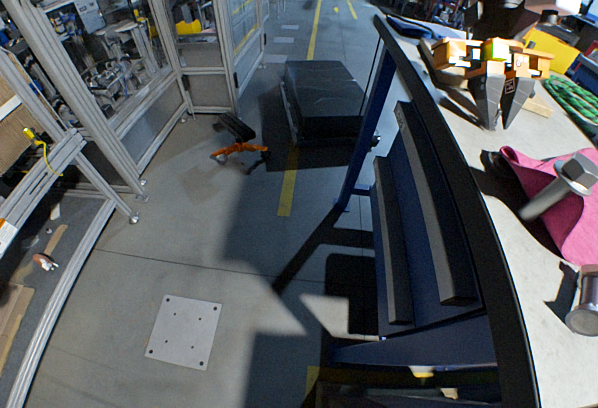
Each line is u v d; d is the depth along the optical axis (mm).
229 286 1015
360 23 3537
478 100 218
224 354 862
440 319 269
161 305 954
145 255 1086
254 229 1177
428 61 344
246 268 1063
